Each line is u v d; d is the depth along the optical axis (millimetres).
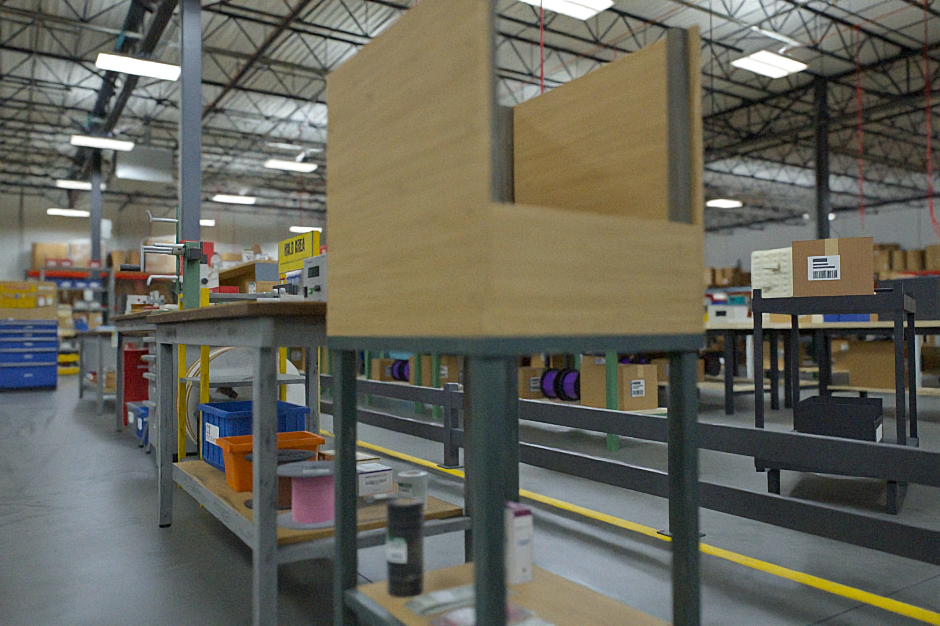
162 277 2625
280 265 3675
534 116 1753
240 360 3641
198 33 8239
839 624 1763
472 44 1096
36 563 2286
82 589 2049
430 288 1201
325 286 2192
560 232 1154
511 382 1796
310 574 2160
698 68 1345
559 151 1673
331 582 2089
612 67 1527
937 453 1829
